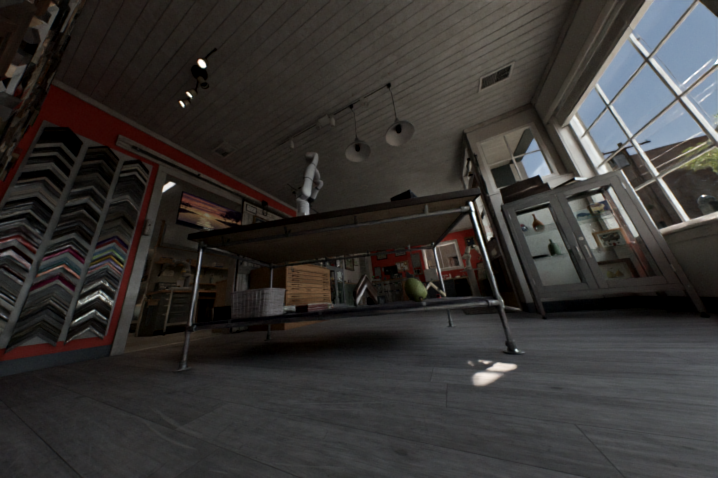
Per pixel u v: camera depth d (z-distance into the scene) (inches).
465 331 58.40
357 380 29.77
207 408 25.35
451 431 16.95
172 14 63.41
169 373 43.34
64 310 67.45
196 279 51.21
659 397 18.90
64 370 56.85
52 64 50.54
